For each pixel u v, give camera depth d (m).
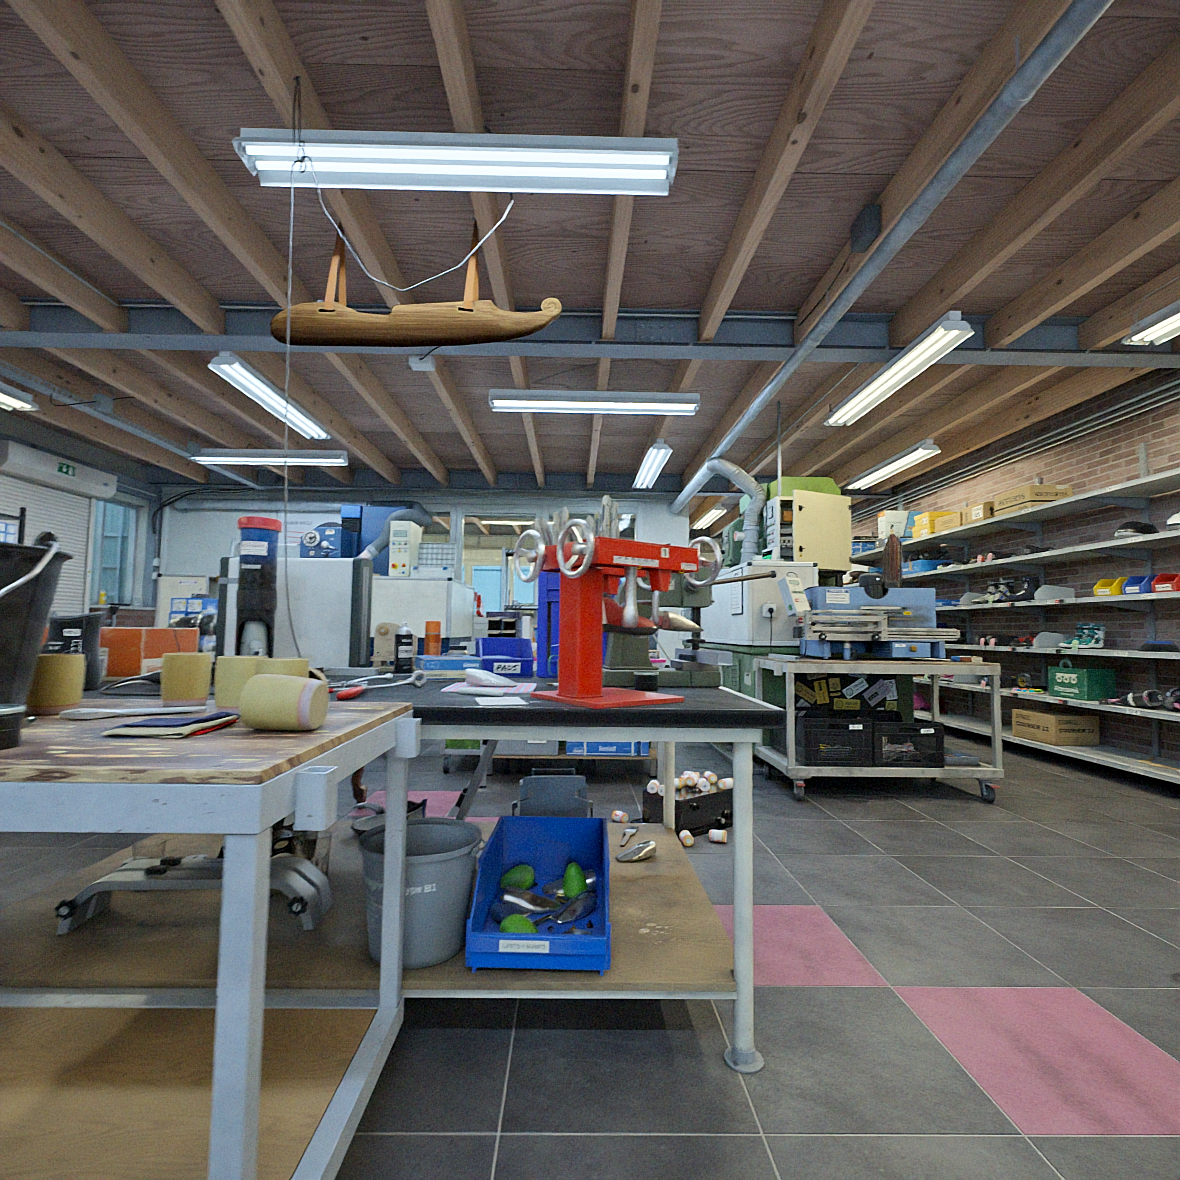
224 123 2.461
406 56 2.163
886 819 3.219
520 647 2.452
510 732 1.398
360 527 6.988
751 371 4.733
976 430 5.866
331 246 3.247
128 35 2.099
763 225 2.735
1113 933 2.011
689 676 1.899
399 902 1.266
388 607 6.229
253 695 0.919
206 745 0.824
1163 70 2.104
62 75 2.255
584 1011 1.563
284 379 4.681
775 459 7.124
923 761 3.571
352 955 1.470
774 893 2.286
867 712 4.167
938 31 2.049
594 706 1.348
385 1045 1.163
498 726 1.399
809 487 5.491
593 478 7.321
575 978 1.385
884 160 2.609
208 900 1.754
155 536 7.840
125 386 4.699
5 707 0.817
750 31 2.057
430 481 7.877
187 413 5.455
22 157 2.447
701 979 1.387
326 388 5.179
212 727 0.941
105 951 1.473
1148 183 2.722
